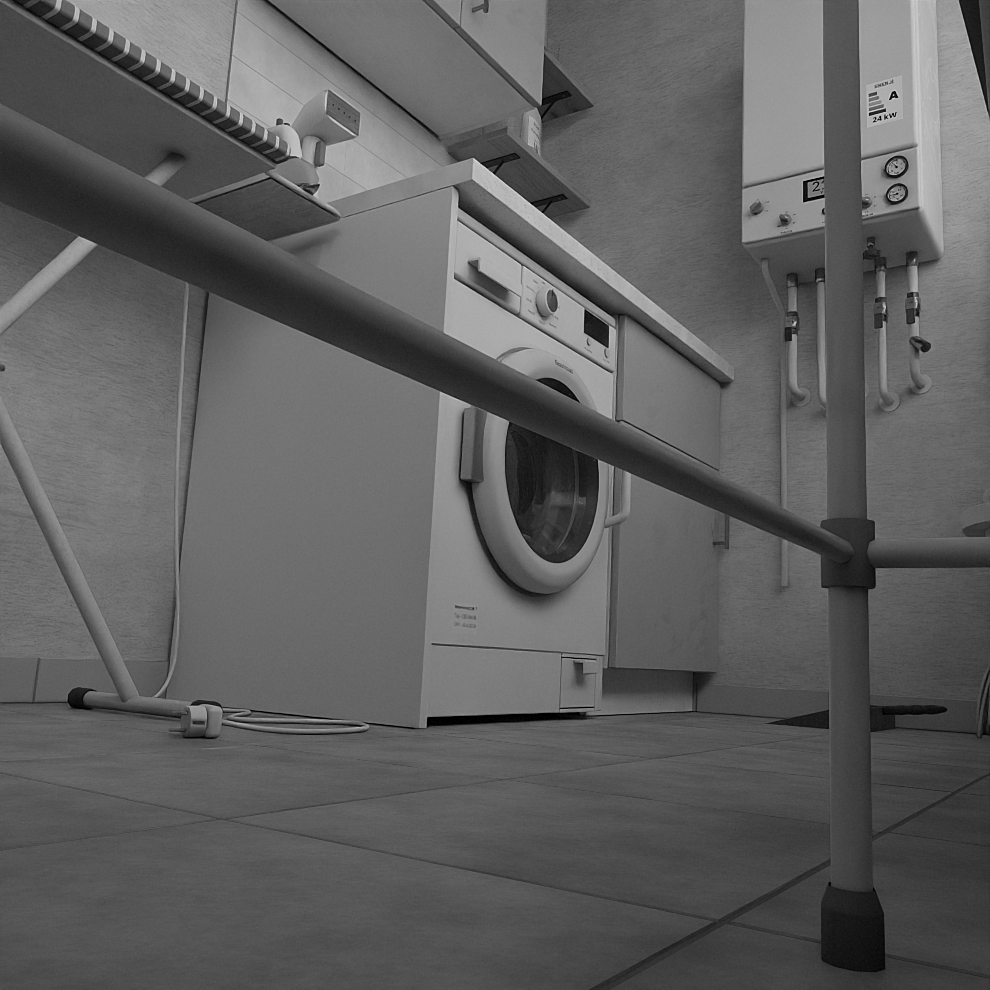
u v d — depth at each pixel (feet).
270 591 5.291
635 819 2.244
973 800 2.945
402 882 1.508
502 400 0.571
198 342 6.034
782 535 1.047
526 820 2.152
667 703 7.478
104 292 5.490
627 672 6.919
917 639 7.059
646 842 1.960
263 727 3.905
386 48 7.095
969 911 1.511
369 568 4.909
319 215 5.332
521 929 1.280
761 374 8.093
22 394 5.048
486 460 5.043
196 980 1.023
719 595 7.972
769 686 7.612
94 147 4.732
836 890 1.210
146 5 5.838
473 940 1.219
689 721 6.483
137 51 4.068
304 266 0.435
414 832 1.938
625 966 1.145
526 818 2.179
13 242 5.050
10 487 4.967
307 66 6.960
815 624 7.492
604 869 1.682
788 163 7.222
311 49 7.005
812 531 1.102
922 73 6.952
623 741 4.497
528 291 5.698
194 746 3.319
